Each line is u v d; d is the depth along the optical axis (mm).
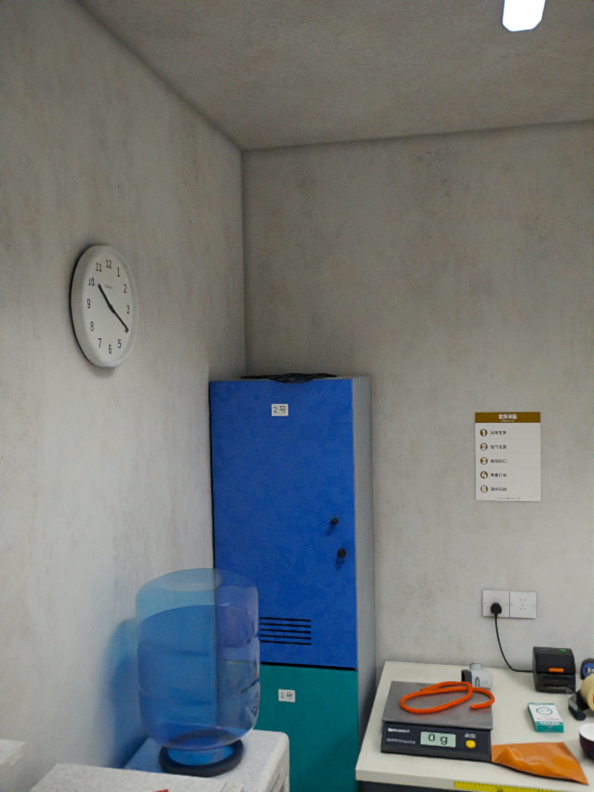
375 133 2502
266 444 2271
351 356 2628
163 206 1986
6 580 1298
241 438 2287
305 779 2300
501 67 1958
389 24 1692
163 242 1983
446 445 2573
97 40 1640
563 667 2348
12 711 1311
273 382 2256
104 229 1662
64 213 1498
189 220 2170
